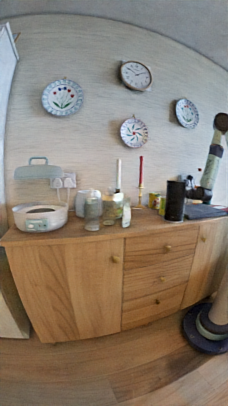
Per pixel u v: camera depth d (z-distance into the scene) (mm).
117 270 658
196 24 660
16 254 501
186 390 395
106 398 389
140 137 995
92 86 837
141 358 654
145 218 811
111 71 849
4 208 774
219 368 476
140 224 719
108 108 902
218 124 627
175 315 990
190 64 1024
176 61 977
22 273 519
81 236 569
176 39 908
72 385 445
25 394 305
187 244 773
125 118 950
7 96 658
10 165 776
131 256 667
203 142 1202
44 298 568
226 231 890
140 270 700
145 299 758
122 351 709
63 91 777
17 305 710
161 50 917
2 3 288
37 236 539
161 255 725
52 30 633
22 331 645
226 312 681
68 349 687
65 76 766
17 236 520
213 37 751
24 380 392
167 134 1072
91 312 661
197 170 1227
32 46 630
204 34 750
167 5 528
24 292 533
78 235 577
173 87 1016
